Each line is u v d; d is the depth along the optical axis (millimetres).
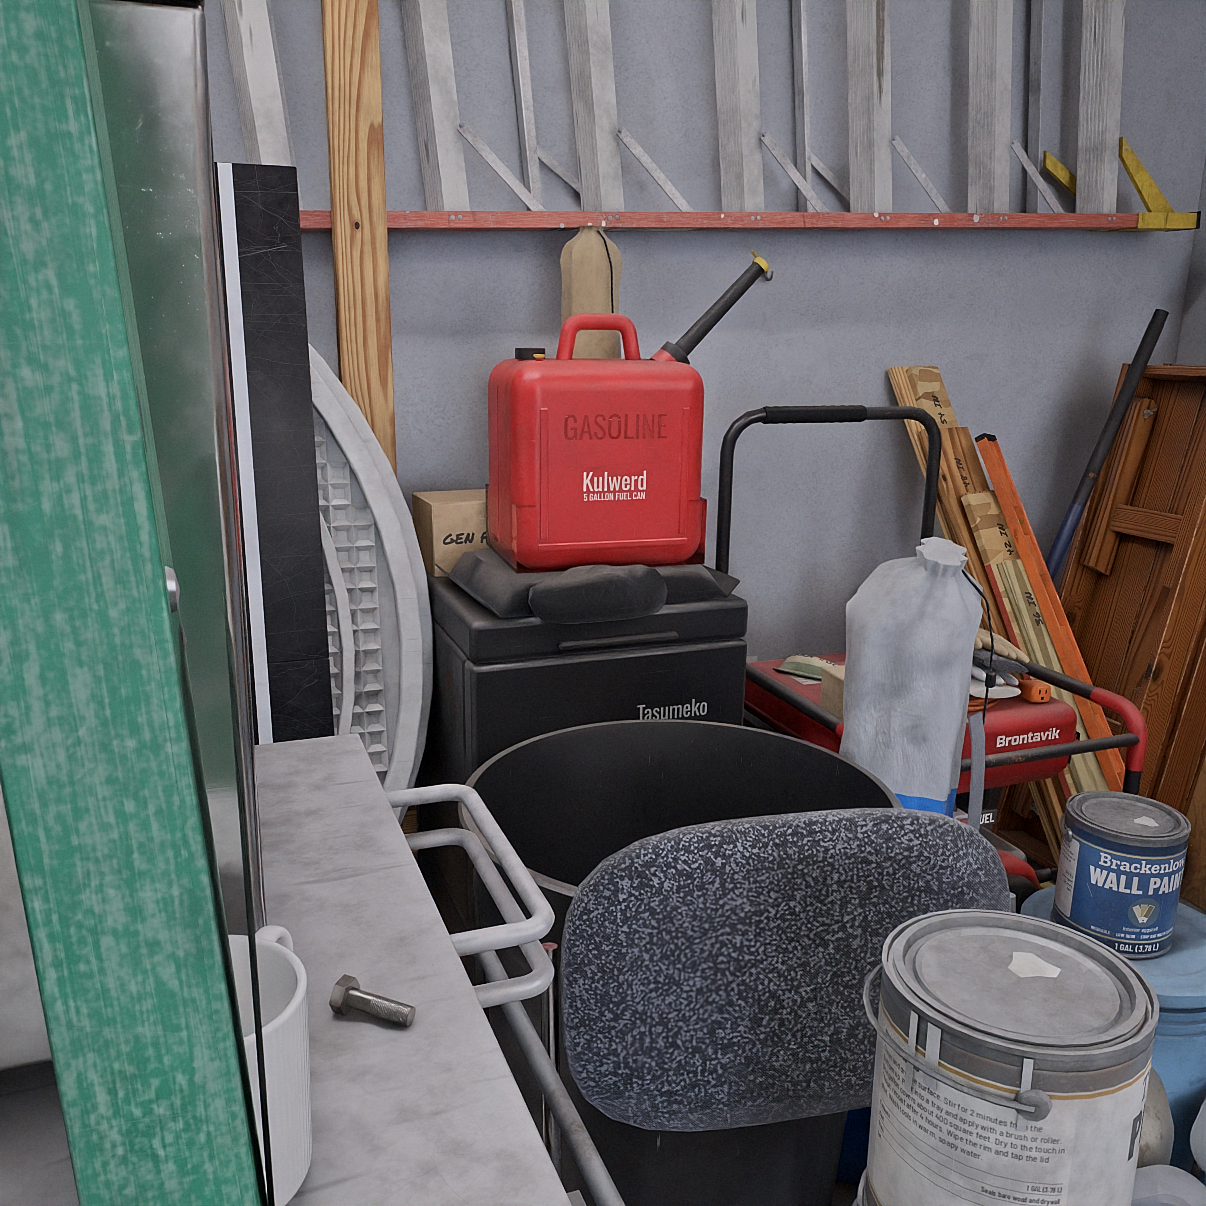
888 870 957
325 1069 515
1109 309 2704
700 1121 950
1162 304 2760
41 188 168
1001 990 696
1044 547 2812
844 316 2443
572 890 1126
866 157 2233
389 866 709
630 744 1612
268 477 1658
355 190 1801
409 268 2083
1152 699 2381
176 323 432
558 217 2011
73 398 174
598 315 1707
